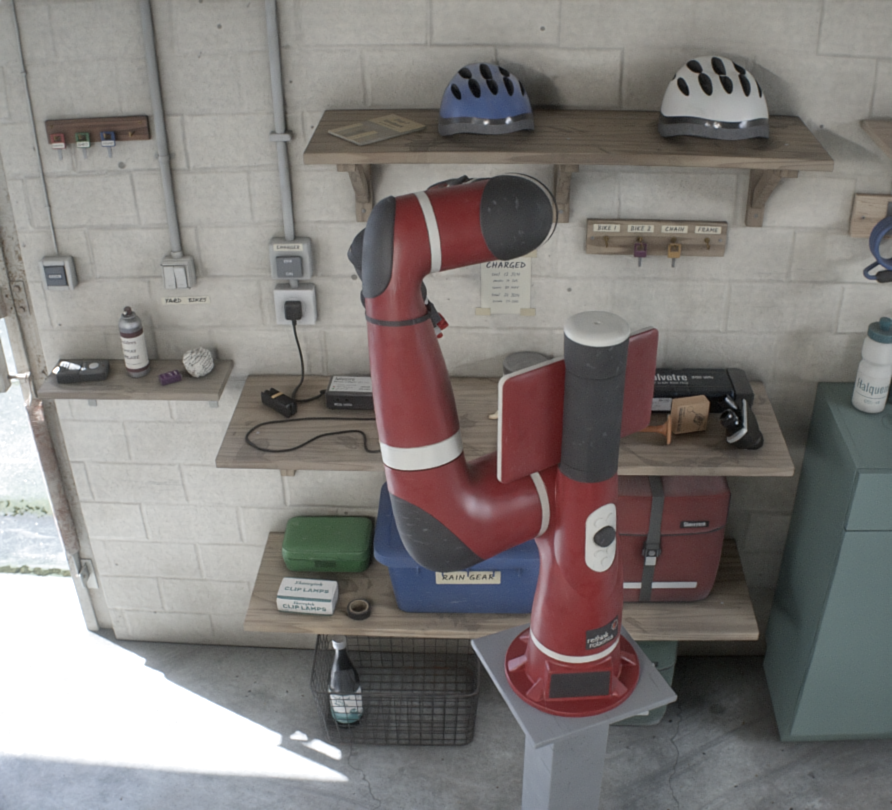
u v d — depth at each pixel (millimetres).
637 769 2549
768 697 2727
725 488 2281
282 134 2117
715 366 2377
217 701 2766
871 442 2171
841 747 2569
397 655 2905
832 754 2552
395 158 1879
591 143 1900
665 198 2171
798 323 2306
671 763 2560
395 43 2030
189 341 2418
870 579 2230
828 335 2317
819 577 2332
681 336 2342
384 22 2009
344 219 2238
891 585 2237
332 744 2642
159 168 2194
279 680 2830
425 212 1290
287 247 2235
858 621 2298
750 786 2486
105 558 2792
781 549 2650
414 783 2535
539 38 2009
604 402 1356
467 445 2198
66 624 3013
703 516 2295
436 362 1357
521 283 2294
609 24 1985
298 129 2136
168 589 2838
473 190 1312
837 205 2152
